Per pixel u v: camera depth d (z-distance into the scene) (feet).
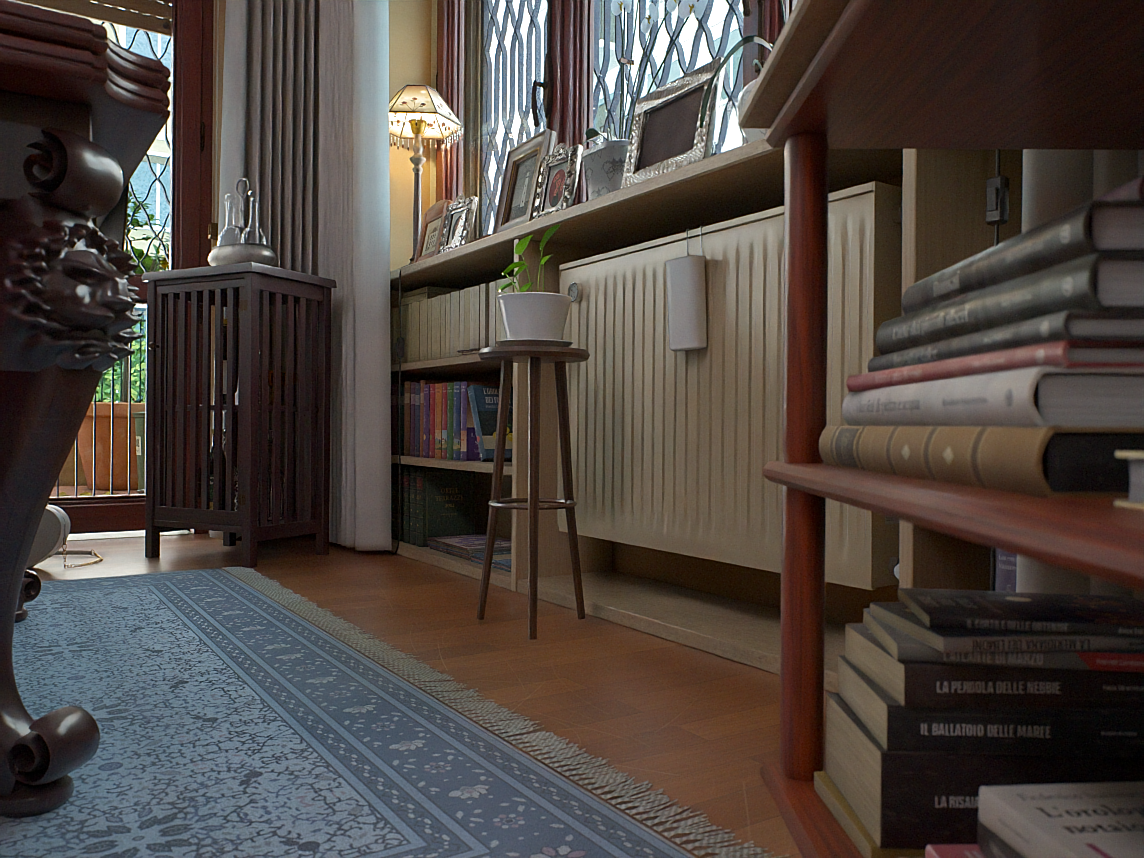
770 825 2.976
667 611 5.922
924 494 1.446
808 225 2.512
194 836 2.824
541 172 7.139
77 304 2.864
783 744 2.549
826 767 2.462
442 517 9.028
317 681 4.531
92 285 2.925
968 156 4.309
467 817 2.978
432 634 5.637
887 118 2.405
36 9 2.705
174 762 3.436
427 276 8.969
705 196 5.755
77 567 8.070
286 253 10.005
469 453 8.159
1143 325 1.333
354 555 8.983
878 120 2.422
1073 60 2.017
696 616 5.774
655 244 6.021
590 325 6.660
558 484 7.009
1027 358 1.428
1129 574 0.883
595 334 6.612
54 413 2.947
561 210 6.539
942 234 4.200
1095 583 3.051
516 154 7.717
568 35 8.000
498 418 5.879
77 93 2.893
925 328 1.916
